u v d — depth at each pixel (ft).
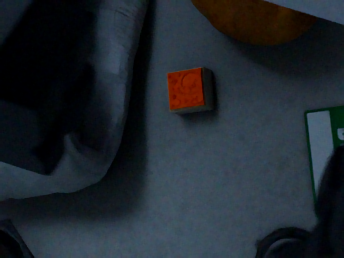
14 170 1.362
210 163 1.412
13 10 0.234
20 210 1.645
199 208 1.417
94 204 1.543
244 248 1.362
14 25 0.235
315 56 1.322
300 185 1.317
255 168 1.364
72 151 1.310
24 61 0.226
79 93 0.265
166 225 1.451
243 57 1.395
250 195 1.365
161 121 1.476
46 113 0.225
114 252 1.508
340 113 1.284
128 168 1.507
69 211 1.575
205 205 1.411
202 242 1.407
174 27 1.479
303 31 1.213
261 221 1.349
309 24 1.208
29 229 1.628
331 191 0.250
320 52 1.318
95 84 1.437
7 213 1.664
